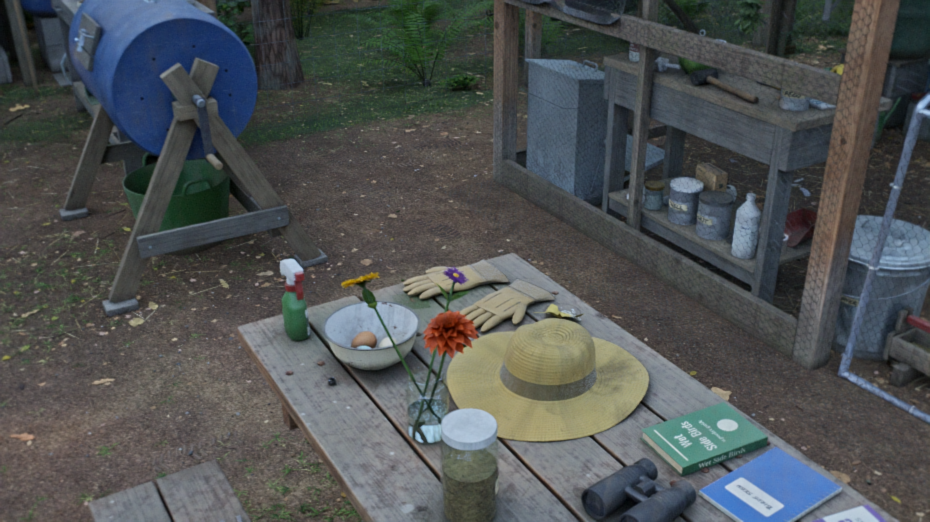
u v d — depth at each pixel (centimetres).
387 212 447.9
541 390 175.0
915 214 439.4
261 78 635.3
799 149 321.5
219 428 295.4
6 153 527.5
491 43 752.1
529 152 467.8
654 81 356.6
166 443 288.8
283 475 274.7
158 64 345.4
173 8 351.7
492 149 526.5
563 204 432.1
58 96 628.1
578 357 175.3
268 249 412.3
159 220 359.4
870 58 272.3
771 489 154.5
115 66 337.6
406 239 420.4
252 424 297.2
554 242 416.3
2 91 640.0
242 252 409.2
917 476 271.8
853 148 285.0
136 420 299.6
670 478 158.6
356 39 767.5
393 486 157.4
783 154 321.6
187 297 373.3
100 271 394.5
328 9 878.1
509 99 459.4
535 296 212.9
